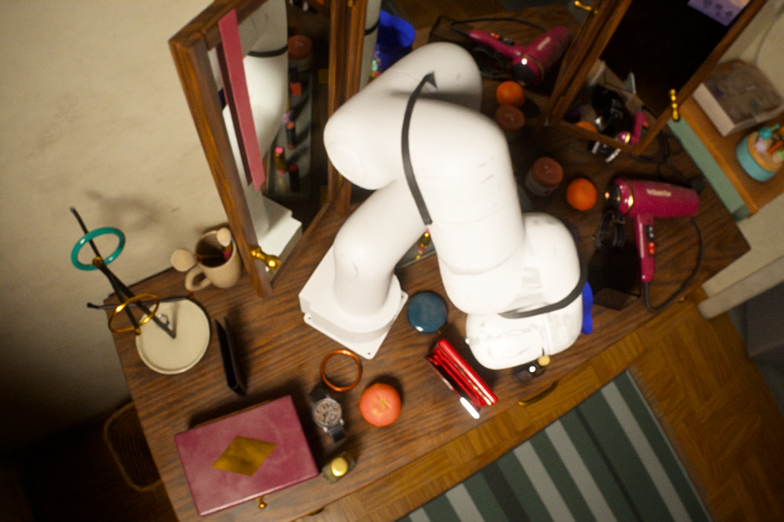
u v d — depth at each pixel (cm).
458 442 149.5
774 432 163.0
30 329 75.2
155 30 42.5
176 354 75.3
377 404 72.2
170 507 131.0
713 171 106.4
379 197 58.8
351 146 38.3
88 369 101.6
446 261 41.4
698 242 97.6
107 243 67.9
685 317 176.3
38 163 48.0
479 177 33.6
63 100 43.2
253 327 79.2
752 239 145.4
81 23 37.2
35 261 61.7
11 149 44.0
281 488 64.3
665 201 91.1
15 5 31.7
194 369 75.3
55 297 71.8
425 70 40.2
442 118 33.8
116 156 54.4
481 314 45.3
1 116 39.9
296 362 78.0
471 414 78.4
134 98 48.5
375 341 80.4
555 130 103.0
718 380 168.3
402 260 86.8
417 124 34.2
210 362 76.1
